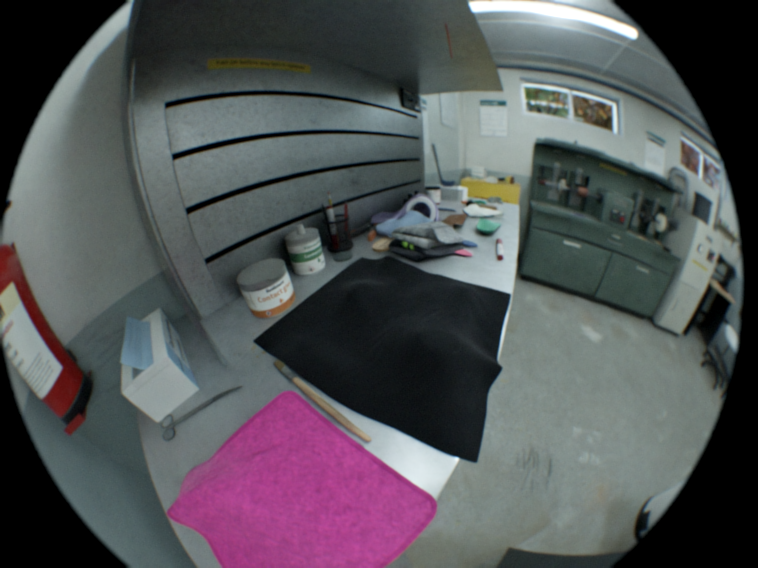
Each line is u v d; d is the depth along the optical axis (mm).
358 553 89
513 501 498
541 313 1498
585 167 1215
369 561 81
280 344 332
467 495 598
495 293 391
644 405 483
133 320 249
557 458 586
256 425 211
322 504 135
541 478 538
